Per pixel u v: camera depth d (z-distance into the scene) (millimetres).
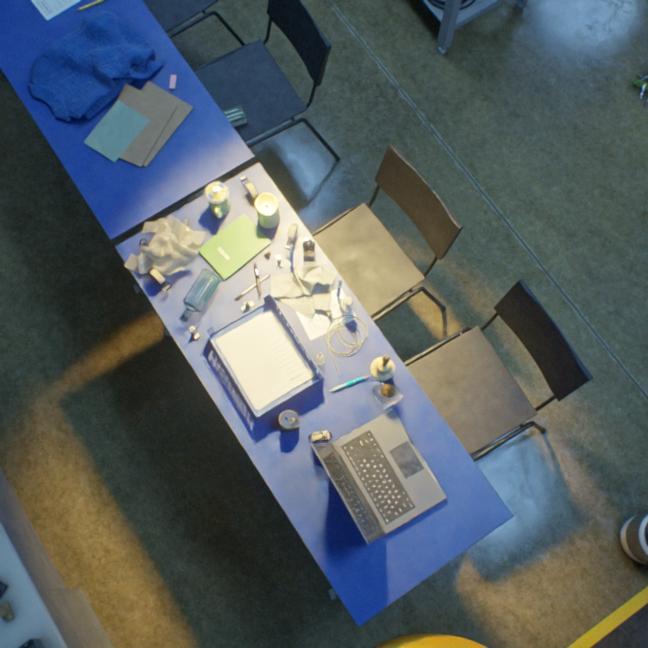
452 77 3904
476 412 2965
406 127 3820
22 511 2963
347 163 3761
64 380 3442
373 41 3962
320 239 3163
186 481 3319
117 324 3518
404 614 3171
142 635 3141
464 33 3979
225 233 2824
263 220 2786
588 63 3933
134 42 3031
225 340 2712
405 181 2939
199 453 3353
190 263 2802
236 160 2923
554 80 3903
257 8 4015
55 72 2999
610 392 3443
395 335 3512
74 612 2827
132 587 3194
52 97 2977
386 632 3151
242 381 2670
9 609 2455
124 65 2934
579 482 3329
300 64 3919
